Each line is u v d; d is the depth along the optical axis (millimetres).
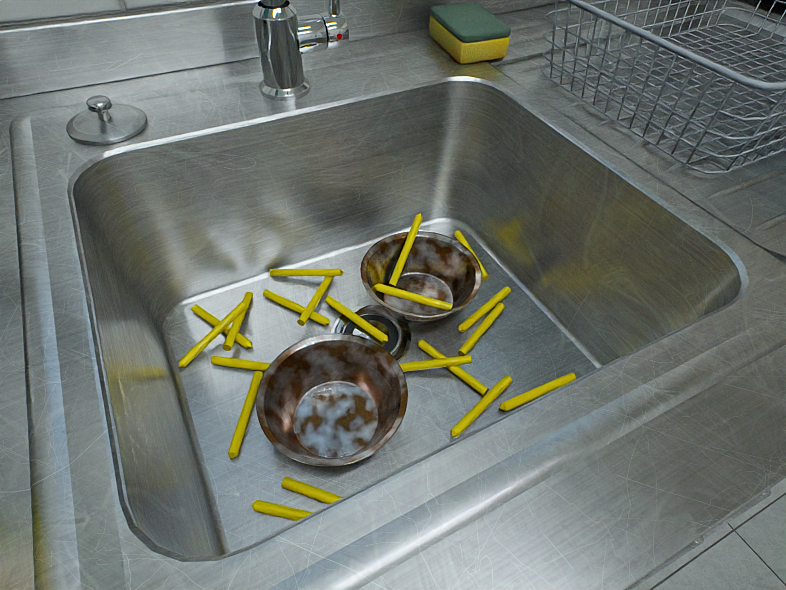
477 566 235
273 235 590
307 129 527
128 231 494
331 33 508
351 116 542
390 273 613
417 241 613
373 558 232
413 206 668
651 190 435
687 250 417
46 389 286
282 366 482
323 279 618
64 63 511
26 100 509
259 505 426
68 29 495
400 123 577
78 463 260
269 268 618
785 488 1199
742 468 271
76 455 263
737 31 684
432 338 561
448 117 602
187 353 525
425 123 593
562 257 548
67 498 248
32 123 477
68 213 392
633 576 234
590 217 497
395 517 246
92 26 502
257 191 544
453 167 647
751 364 317
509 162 580
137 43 528
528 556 238
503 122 570
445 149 630
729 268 385
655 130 515
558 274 561
